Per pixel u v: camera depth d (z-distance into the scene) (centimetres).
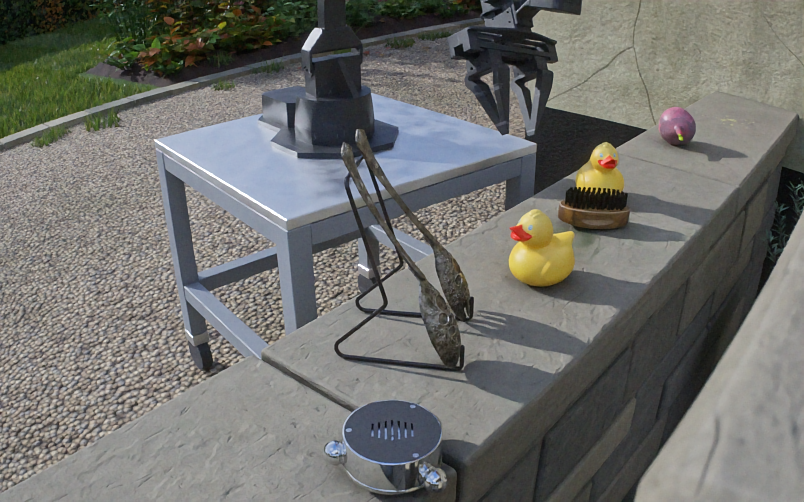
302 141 114.7
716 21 162.5
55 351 148.1
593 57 191.8
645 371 101.3
